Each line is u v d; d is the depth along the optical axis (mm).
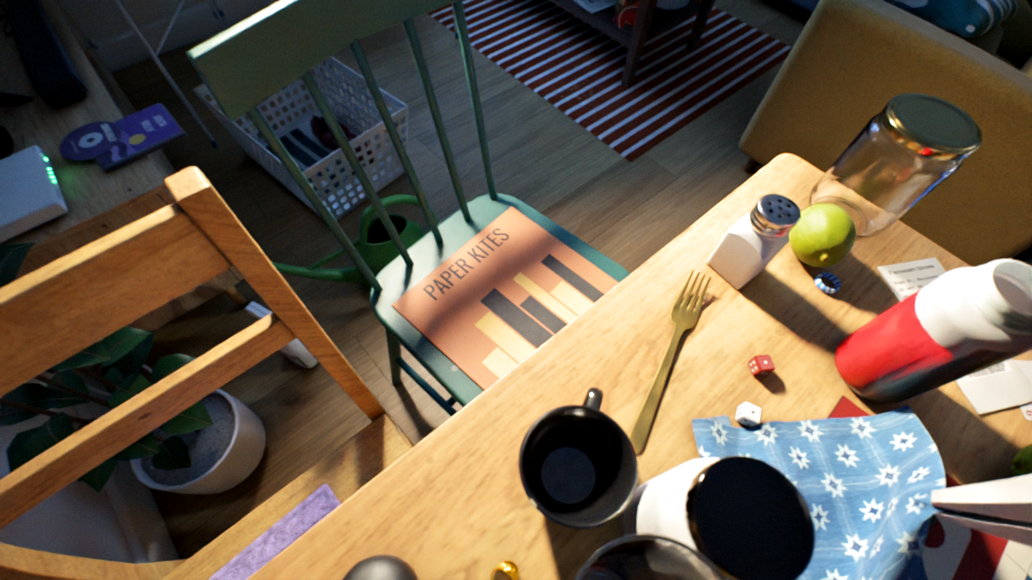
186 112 1706
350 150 647
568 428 373
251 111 524
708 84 1858
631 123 1721
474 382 726
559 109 1757
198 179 337
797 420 408
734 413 410
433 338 758
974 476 386
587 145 1662
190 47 1914
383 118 675
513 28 2027
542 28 2032
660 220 1492
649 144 1666
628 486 323
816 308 468
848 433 398
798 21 2134
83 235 861
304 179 609
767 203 411
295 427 1129
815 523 356
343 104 1605
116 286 340
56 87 957
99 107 998
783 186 554
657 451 392
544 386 419
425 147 1636
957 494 279
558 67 1888
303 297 1315
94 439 405
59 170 901
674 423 404
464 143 1651
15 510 397
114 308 351
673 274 484
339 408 1156
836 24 1111
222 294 1313
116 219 882
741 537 228
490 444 391
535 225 883
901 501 316
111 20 1719
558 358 433
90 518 844
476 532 357
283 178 1420
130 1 1718
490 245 856
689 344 443
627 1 1665
